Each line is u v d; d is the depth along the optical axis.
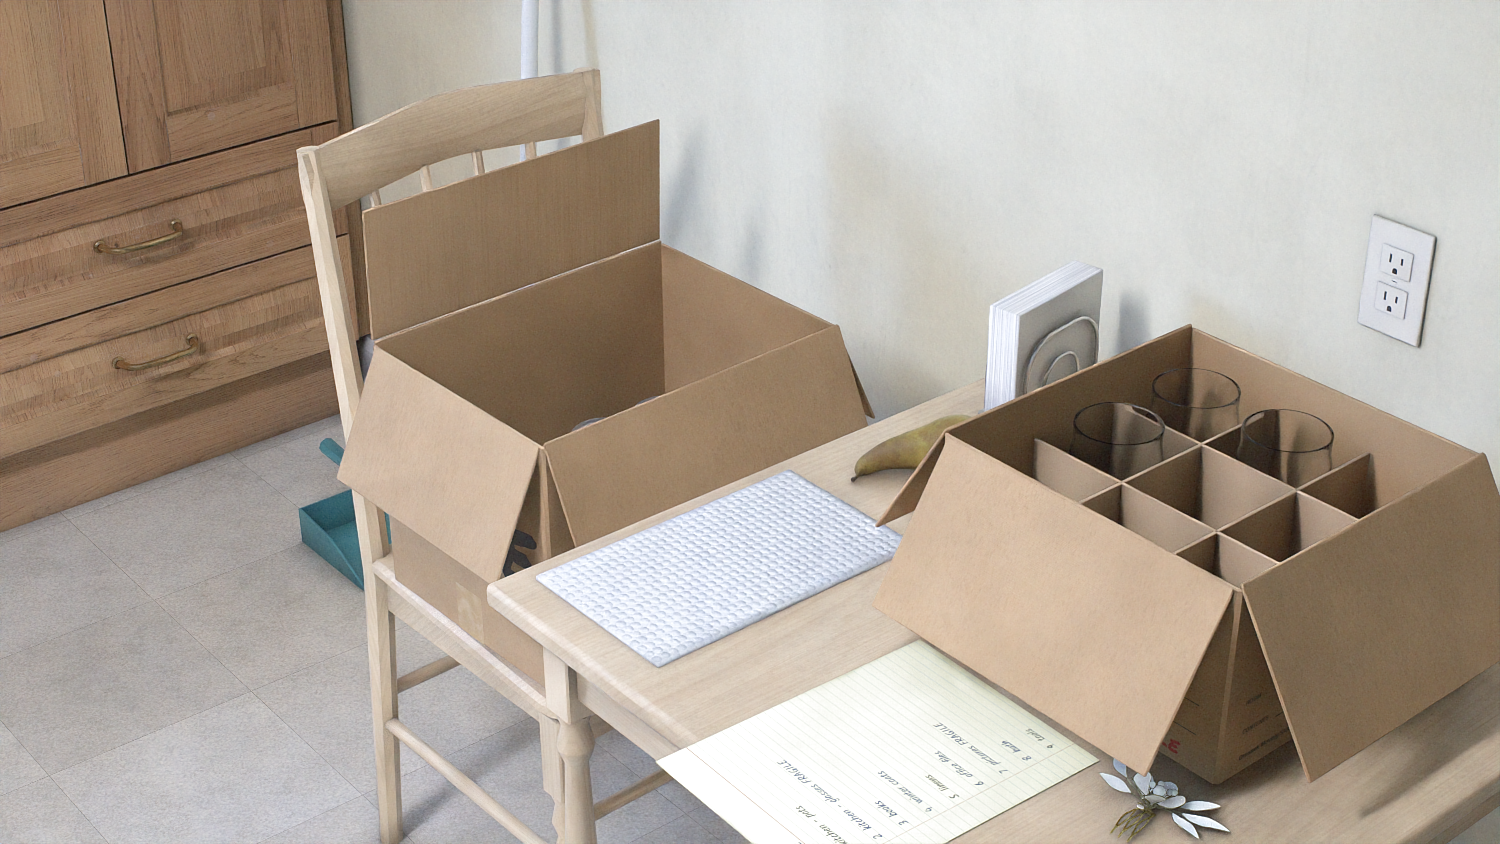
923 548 1.831
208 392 3.640
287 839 2.822
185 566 3.396
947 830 1.669
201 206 3.452
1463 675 1.748
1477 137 1.947
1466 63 1.932
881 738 1.770
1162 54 2.205
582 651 1.881
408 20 3.359
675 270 2.619
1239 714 1.697
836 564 1.994
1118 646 1.688
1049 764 1.740
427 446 2.310
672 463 2.279
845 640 1.895
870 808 1.692
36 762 2.962
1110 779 1.708
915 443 2.118
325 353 3.764
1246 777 1.726
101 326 3.413
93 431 3.525
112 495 3.586
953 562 1.808
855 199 2.656
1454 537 1.766
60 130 3.252
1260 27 2.098
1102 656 1.696
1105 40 2.259
